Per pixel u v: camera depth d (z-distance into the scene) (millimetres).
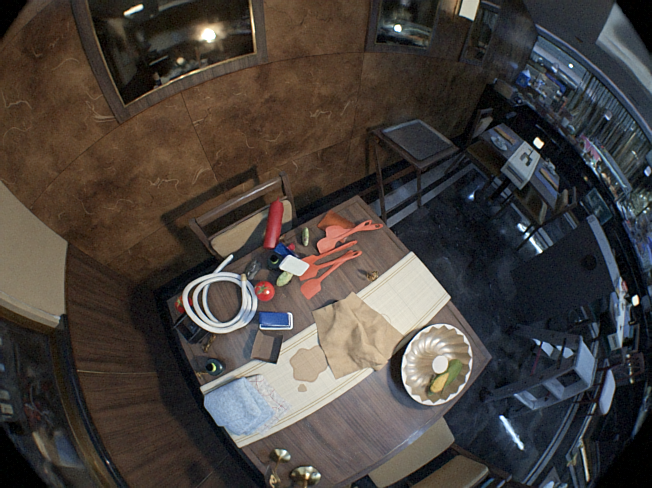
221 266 703
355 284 705
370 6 588
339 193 1808
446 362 493
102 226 671
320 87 900
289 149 1129
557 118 1686
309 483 334
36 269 289
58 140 297
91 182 514
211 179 963
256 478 678
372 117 1287
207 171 912
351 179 1771
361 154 1564
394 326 631
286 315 589
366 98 1117
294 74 772
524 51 1464
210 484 407
